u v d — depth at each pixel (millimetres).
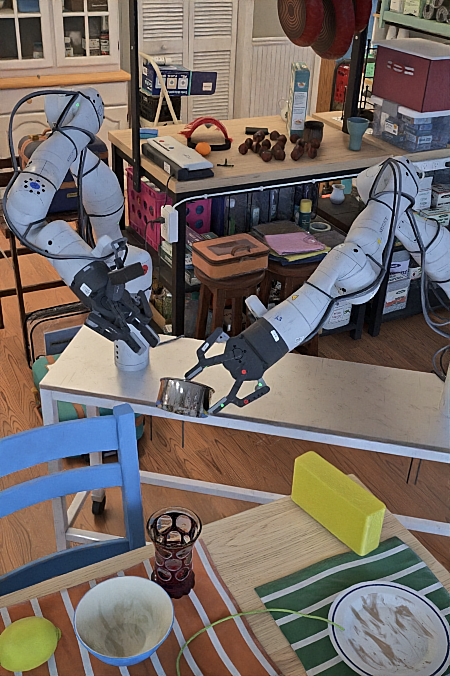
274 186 2870
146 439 2820
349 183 4409
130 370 1923
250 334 1205
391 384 1927
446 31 4159
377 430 1757
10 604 1242
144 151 2877
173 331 2999
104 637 1184
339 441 1766
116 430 1462
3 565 2270
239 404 1204
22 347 3337
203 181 2698
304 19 2804
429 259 1552
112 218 1674
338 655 1184
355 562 1351
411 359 3400
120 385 1868
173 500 2545
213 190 2757
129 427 1457
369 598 1269
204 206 3189
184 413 1271
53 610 1232
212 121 3065
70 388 1847
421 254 1535
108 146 4939
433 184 3795
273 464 2730
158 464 2701
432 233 1532
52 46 4594
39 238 1266
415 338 3565
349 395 1876
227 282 2617
